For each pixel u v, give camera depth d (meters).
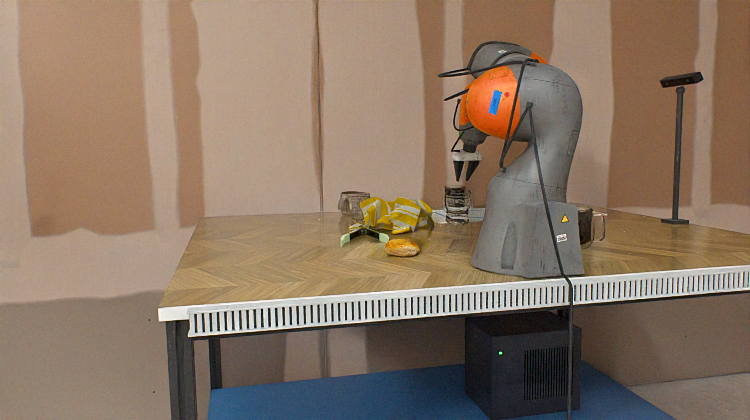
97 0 2.211
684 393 2.772
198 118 2.327
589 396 2.214
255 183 2.396
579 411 2.094
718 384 2.866
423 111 2.505
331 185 2.459
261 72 2.355
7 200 2.220
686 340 2.889
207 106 2.328
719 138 2.806
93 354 2.342
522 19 2.550
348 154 2.459
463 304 1.142
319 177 2.447
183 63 2.294
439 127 2.526
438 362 2.640
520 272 1.230
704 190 2.819
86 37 2.216
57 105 2.221
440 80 2.506
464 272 1.282
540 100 1.225
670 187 2.782
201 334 1.034
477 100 1.266
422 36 2.470
